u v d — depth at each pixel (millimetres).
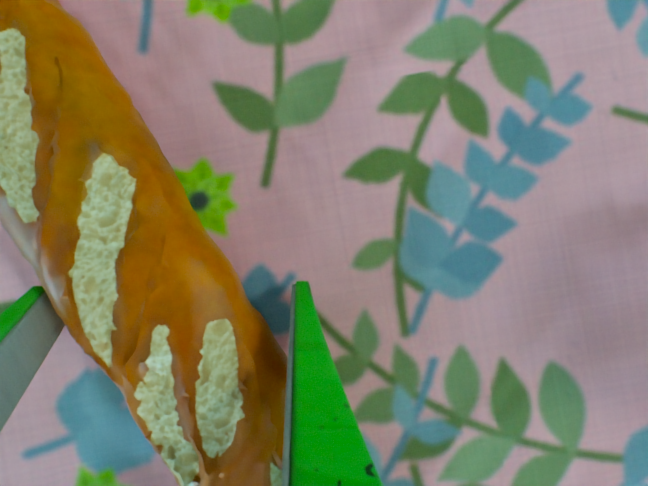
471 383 124
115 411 121
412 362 123
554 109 122
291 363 88
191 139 120
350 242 122
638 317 125
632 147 123
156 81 119
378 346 123
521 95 122
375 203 122
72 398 121
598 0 122
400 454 124
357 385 123
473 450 124
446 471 124
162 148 120
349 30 120
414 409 124
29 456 121
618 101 123
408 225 122
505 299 123
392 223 122
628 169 123
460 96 122
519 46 122
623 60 122
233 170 120
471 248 123
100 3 118
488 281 123
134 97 119
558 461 125
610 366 125
